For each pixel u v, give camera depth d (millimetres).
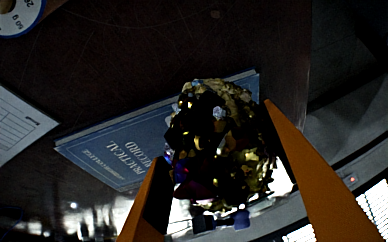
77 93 251
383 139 1860
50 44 193
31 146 299
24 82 214
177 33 227
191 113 76
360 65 2052
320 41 1629
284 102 382
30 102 236
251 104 89
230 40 250
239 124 75
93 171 372
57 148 298
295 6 229
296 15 240
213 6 211
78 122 289
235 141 59
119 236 69
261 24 241
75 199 485
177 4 201
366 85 2180
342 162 1958
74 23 185
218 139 68
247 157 67
